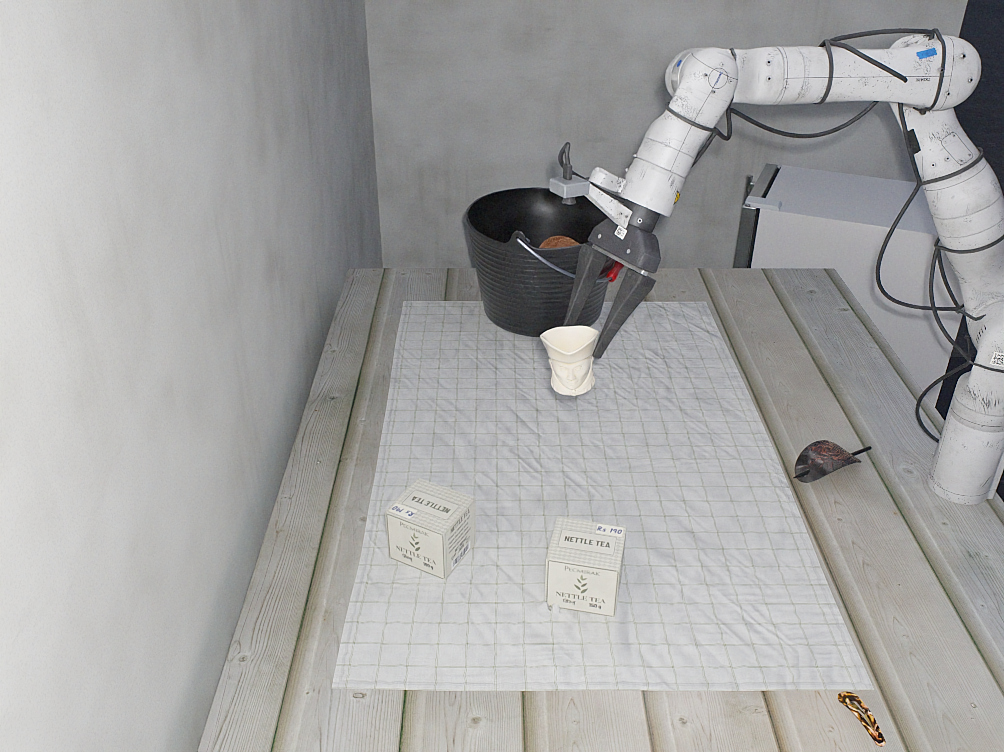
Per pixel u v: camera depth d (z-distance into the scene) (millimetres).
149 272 1035
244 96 1435
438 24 2843
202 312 1224
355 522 1445
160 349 1069
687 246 3239
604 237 1210
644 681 1185
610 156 3067
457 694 1168
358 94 2673
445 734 1118
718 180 3113
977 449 1430
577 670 1200
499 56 2894
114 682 936
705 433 1650
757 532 1427
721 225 3199
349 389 1771
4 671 725
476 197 3137
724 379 1804
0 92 721
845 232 2397
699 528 1434
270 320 1601
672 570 1356
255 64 1503
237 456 1392
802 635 1251
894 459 1588
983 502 1491
